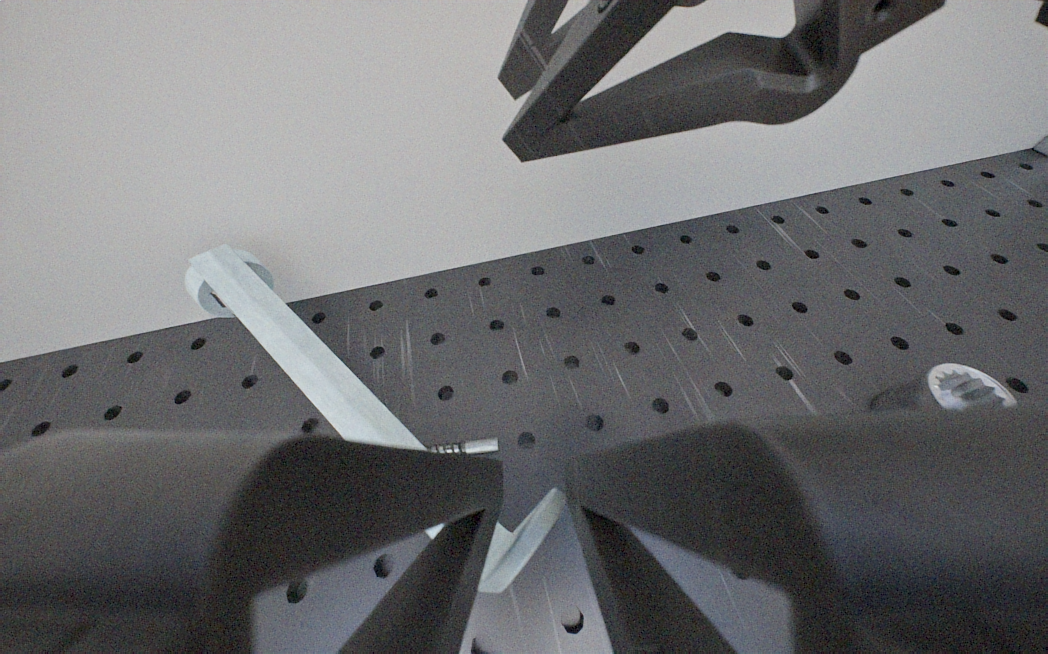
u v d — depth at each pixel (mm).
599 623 199
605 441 253
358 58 200
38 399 290
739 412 261
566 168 290
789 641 192
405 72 211
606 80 242
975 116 353
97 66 178
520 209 312
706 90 82
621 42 74
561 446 253
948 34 275
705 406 264
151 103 194
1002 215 360
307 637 201
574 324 309
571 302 322
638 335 300
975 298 307
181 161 220
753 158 329
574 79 85
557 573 212
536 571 213
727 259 343
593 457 61
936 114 339
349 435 180
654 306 316
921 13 66
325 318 324
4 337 292
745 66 77
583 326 307
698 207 364
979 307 302
